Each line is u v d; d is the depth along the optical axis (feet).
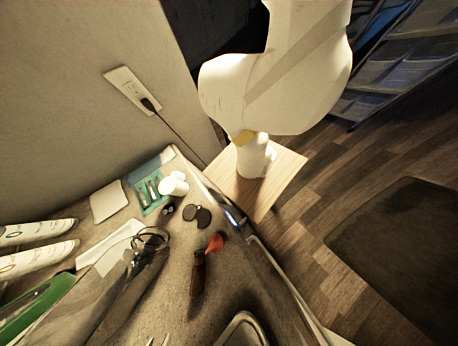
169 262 1.160
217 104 0.634
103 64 1.065
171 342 0.973
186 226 1.263
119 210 1.524
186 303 1.021
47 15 0.910
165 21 1.113
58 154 1.297
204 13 7.568
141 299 1.105
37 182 1.393
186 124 1.819
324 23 0.384
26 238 1.337
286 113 0.503
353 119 4.057
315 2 0.370
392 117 4.346
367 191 3.573
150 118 1.461
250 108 0.558
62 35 0.951
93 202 1.618
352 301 2.877
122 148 1.521
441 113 4.148
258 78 0.489
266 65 0.460
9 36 0.909
